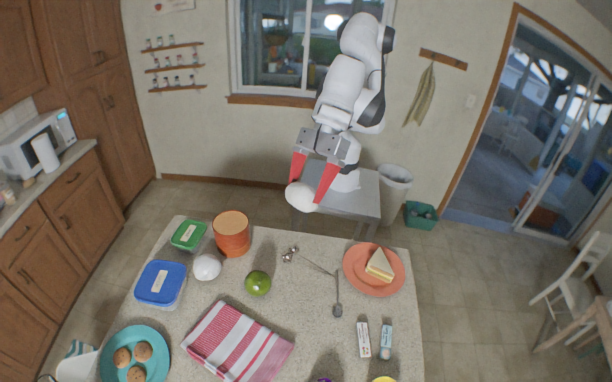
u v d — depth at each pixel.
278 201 2.395
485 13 0.983
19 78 0.822
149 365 0.527
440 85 1.495
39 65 0.926
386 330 0.606
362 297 0.689
